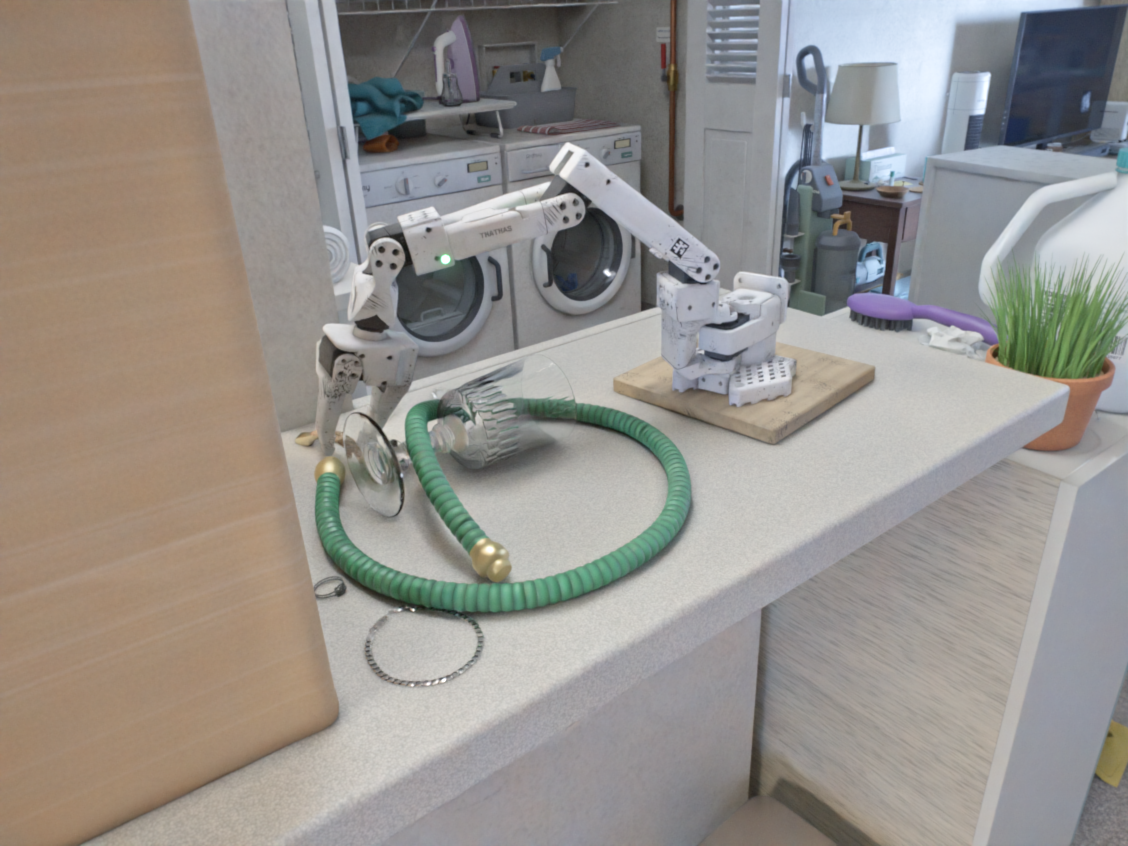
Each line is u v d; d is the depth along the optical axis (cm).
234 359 33.4
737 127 276.5
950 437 67.3
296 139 66.3
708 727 112.9
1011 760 94.8
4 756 33.6
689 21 278.1
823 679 113.7
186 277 31.4
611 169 310.4
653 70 325.9
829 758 117.5
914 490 62.7
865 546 101.0
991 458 69.4
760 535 56.0
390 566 54.6
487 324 299.0
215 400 33.6
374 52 317.1
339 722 42.6
